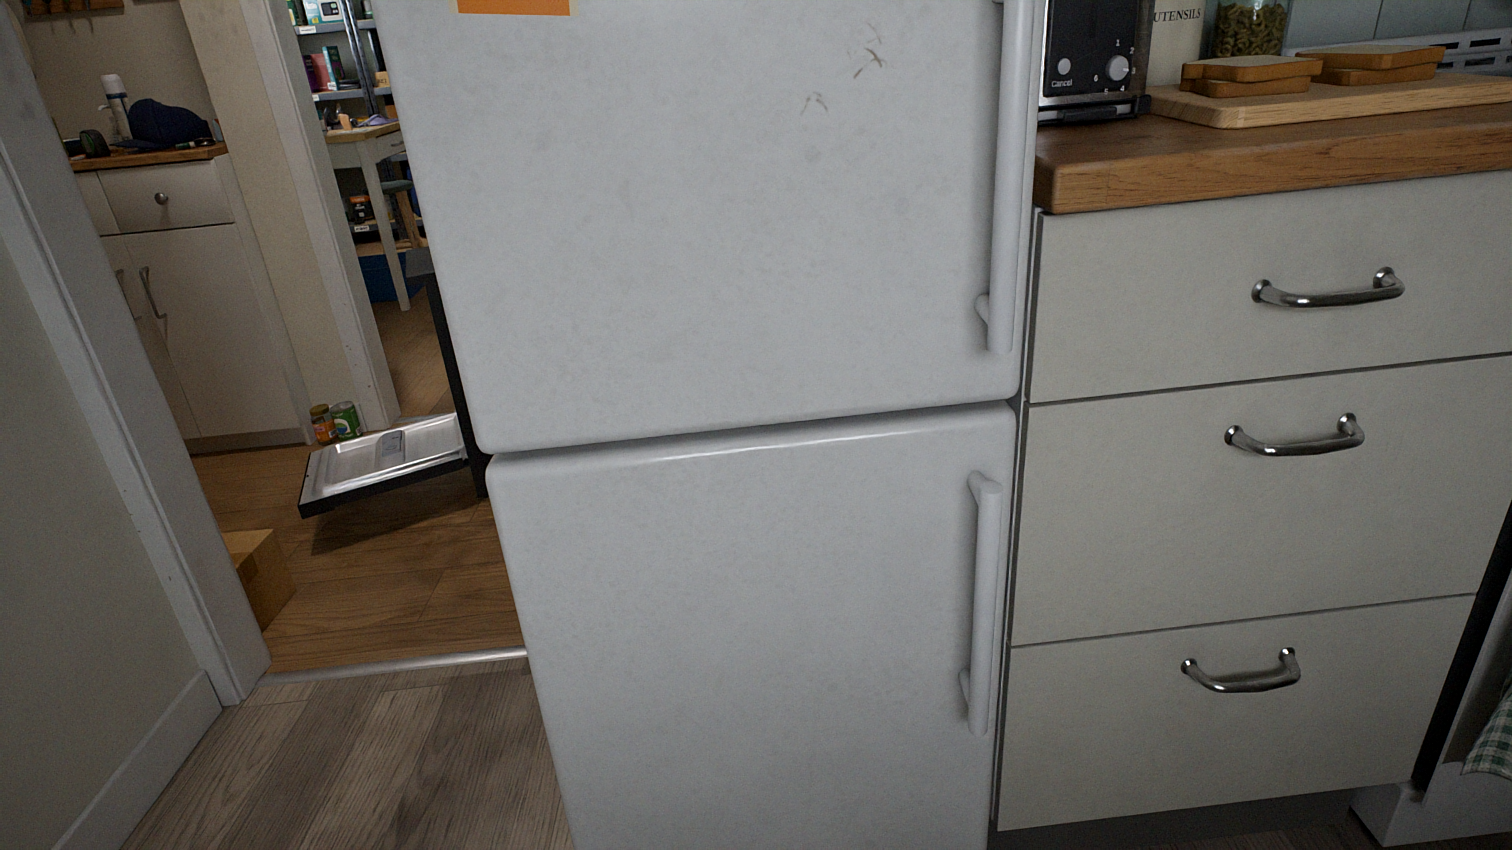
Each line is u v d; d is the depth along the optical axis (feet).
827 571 2.542
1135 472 2.632
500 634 5.462
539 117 1.941
